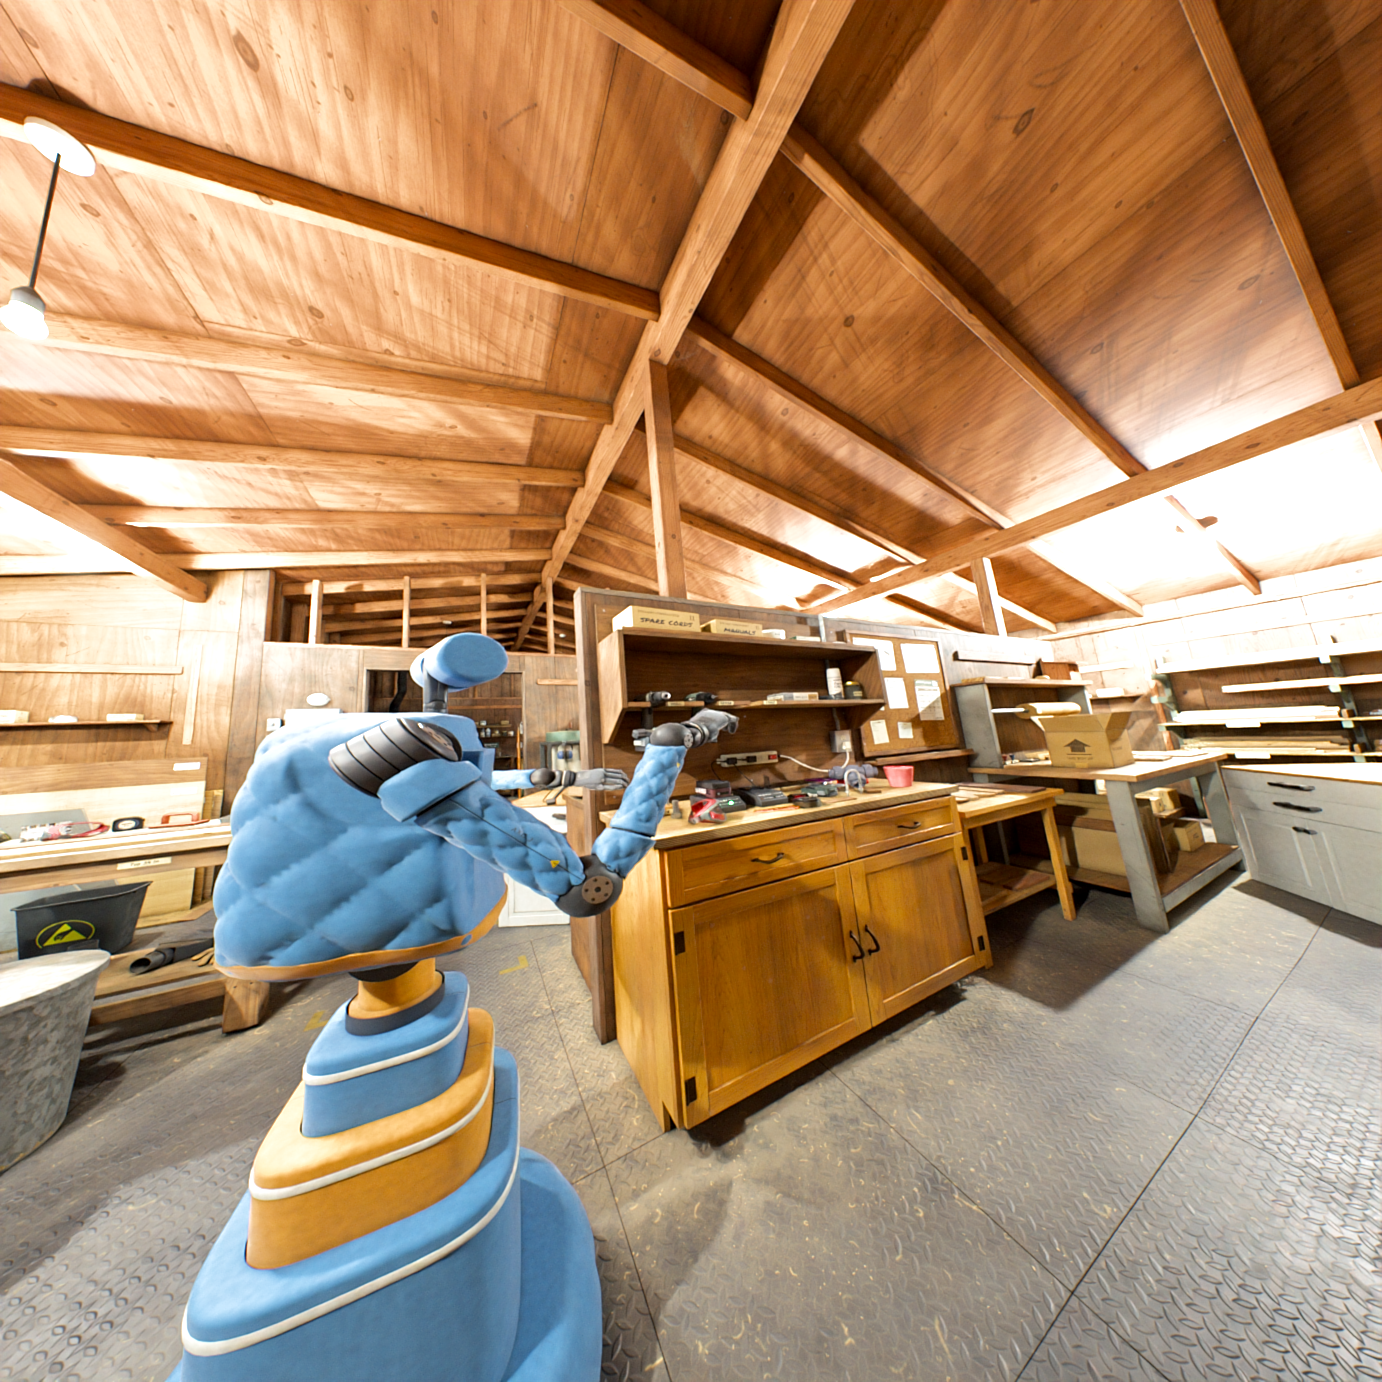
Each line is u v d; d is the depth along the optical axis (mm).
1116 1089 1038
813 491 2889
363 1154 521
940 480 2592
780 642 1605
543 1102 1087
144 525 2344
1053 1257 723
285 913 488
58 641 2725
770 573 4104
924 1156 902
